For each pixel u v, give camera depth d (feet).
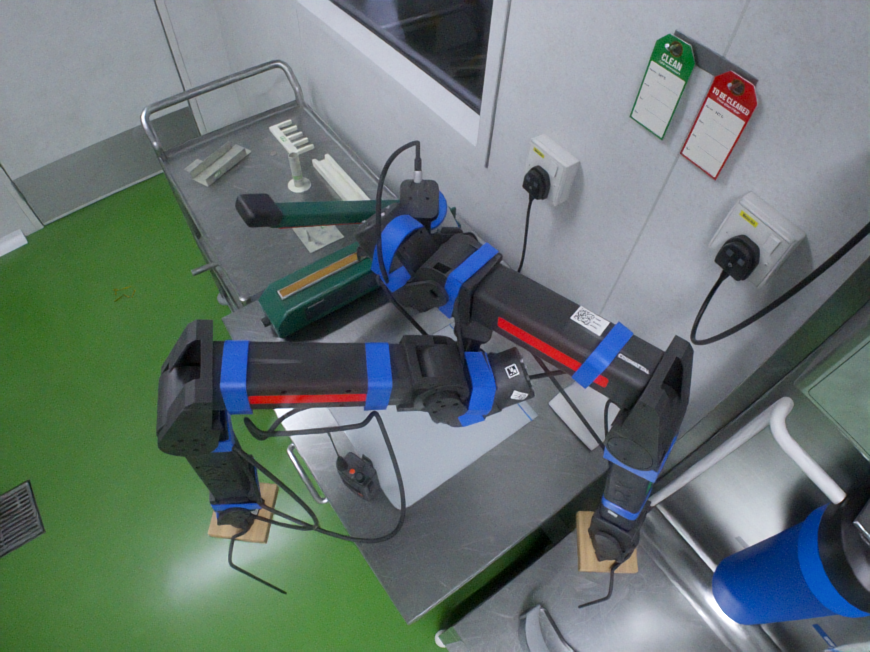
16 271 7.077
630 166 2.455
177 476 5.606
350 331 3.329
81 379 6.187
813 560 1.563
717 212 2.169
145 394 6.127
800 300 2.016
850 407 1.278
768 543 1.928
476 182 3.660
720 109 1.886
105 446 5.739
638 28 2.033
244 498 2.265
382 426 1.819
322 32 4.485
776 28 1.580
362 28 4.120
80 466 5.588
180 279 7.094
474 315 1.784
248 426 1.601
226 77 4.638
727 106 1.855
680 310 2.633
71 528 5.203
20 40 5.611
